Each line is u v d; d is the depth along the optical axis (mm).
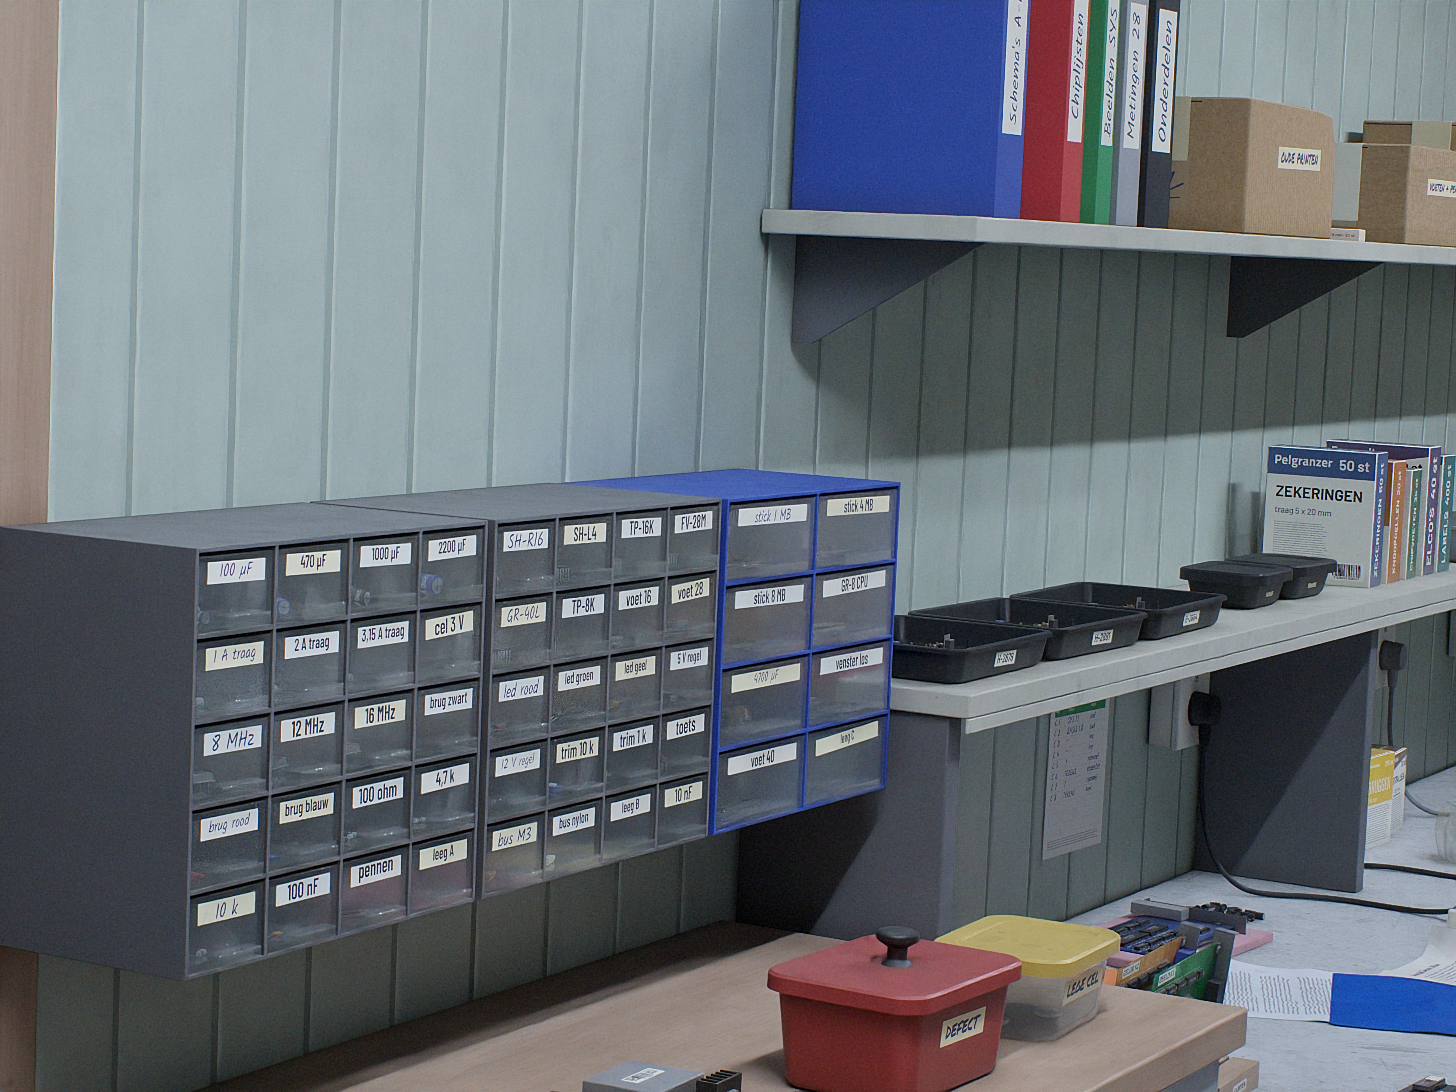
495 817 2052
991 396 3001
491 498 2180
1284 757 3481
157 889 1795
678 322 2494
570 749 2121
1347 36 3768
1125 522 3309
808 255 2631
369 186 2132
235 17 1997
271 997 2113
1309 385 3755
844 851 2585
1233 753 3511
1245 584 3198
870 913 2576
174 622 1777
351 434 2138
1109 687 2756
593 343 2388
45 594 1825
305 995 2147
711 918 2619
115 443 1931
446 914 2284
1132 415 3300
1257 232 3050
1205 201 3034
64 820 1828
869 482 2492
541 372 2331
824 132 2597
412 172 2173
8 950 1885
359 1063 2122
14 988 1892
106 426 1923
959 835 3020
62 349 1883
